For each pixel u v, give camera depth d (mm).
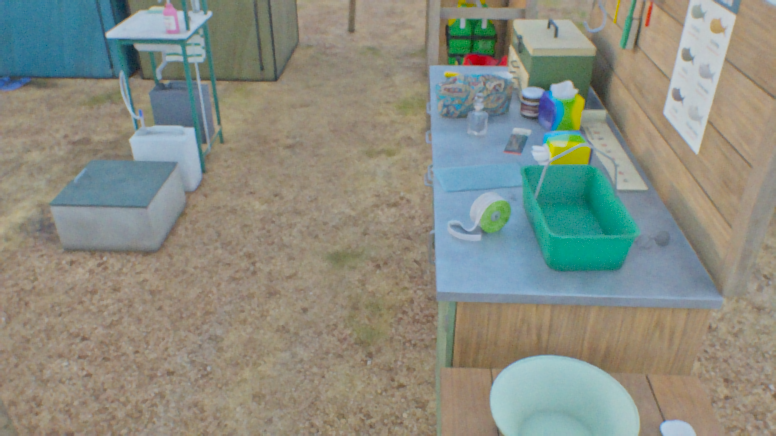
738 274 1524
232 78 5287
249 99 4943
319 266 3103
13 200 3642
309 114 4692
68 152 4164
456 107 2456
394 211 3535
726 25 1571
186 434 2258
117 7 5123
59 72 5331
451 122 2452
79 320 2771
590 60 2449
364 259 3151
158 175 3335
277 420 2310
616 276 1629
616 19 2344
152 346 2635
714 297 1557
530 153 2225
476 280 1615
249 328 2727
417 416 2325
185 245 3256
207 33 3888
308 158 4086
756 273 3051
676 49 1873
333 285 2977
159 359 2571
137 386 2449
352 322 2758
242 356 2585
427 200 3636
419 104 4853
